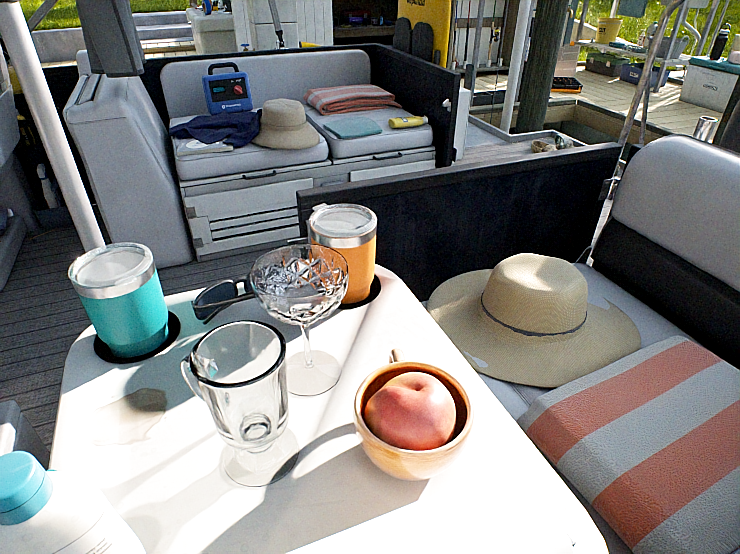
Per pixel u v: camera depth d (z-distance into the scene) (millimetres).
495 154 2974
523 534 267
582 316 860
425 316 618
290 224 2106
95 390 509
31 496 243
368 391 441
